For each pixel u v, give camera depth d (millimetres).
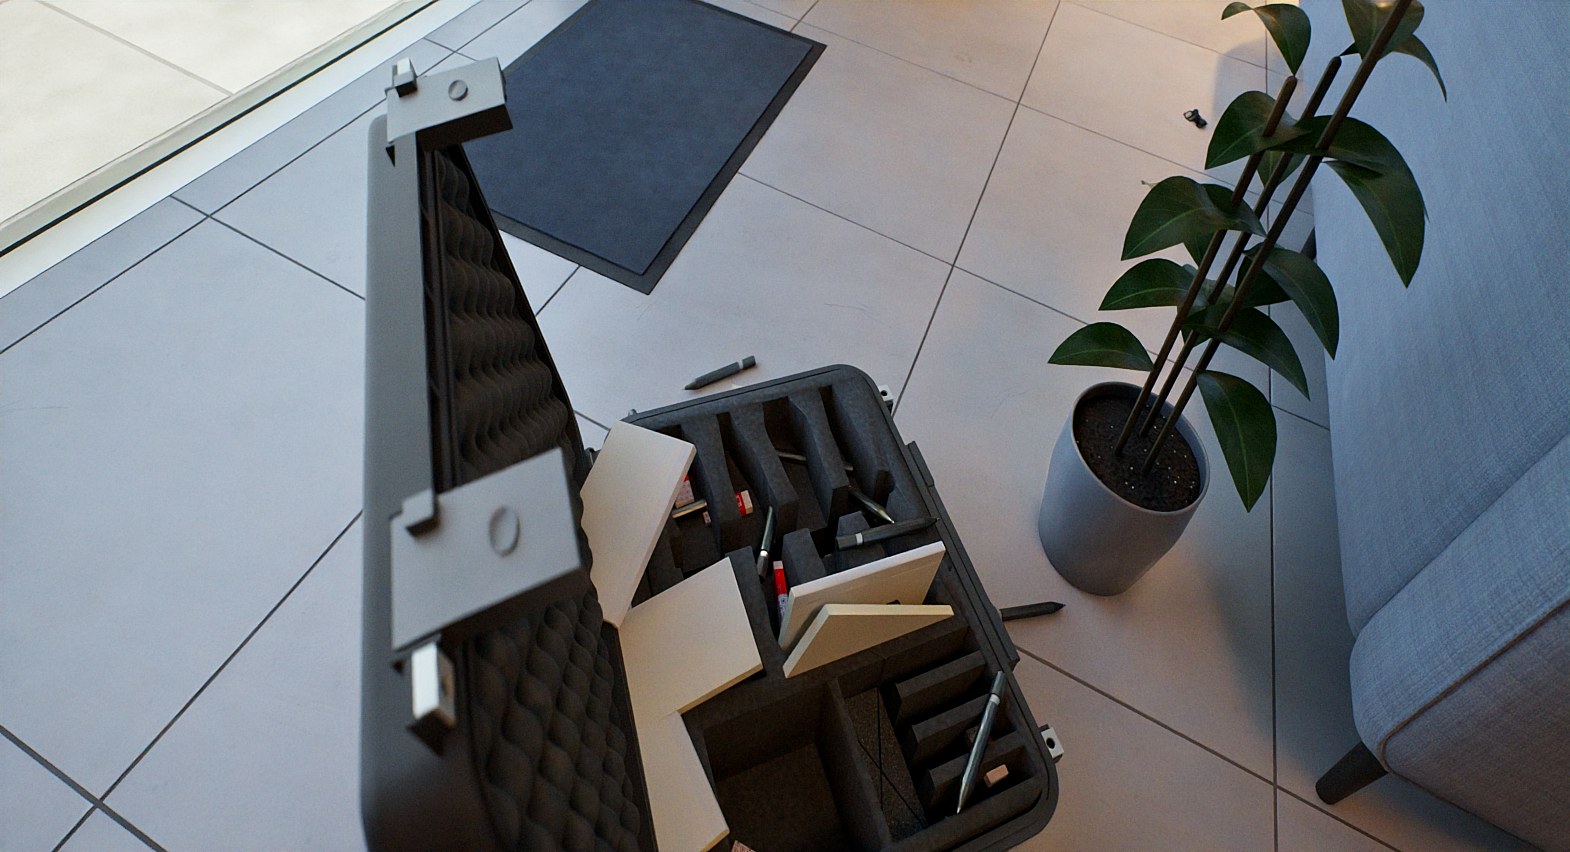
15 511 908
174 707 801
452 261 510
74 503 922
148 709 797
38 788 746
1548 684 598
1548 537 581
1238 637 994
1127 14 2118
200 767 771
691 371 1158
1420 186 952
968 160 1587
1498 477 676
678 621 719
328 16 1636
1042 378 1234
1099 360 815
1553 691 599
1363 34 612
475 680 348
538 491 327
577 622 605
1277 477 1167
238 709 807
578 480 792
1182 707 928
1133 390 989
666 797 636
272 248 1211
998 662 760
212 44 1523
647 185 1405
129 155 1302
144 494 939
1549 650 589
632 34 1727
